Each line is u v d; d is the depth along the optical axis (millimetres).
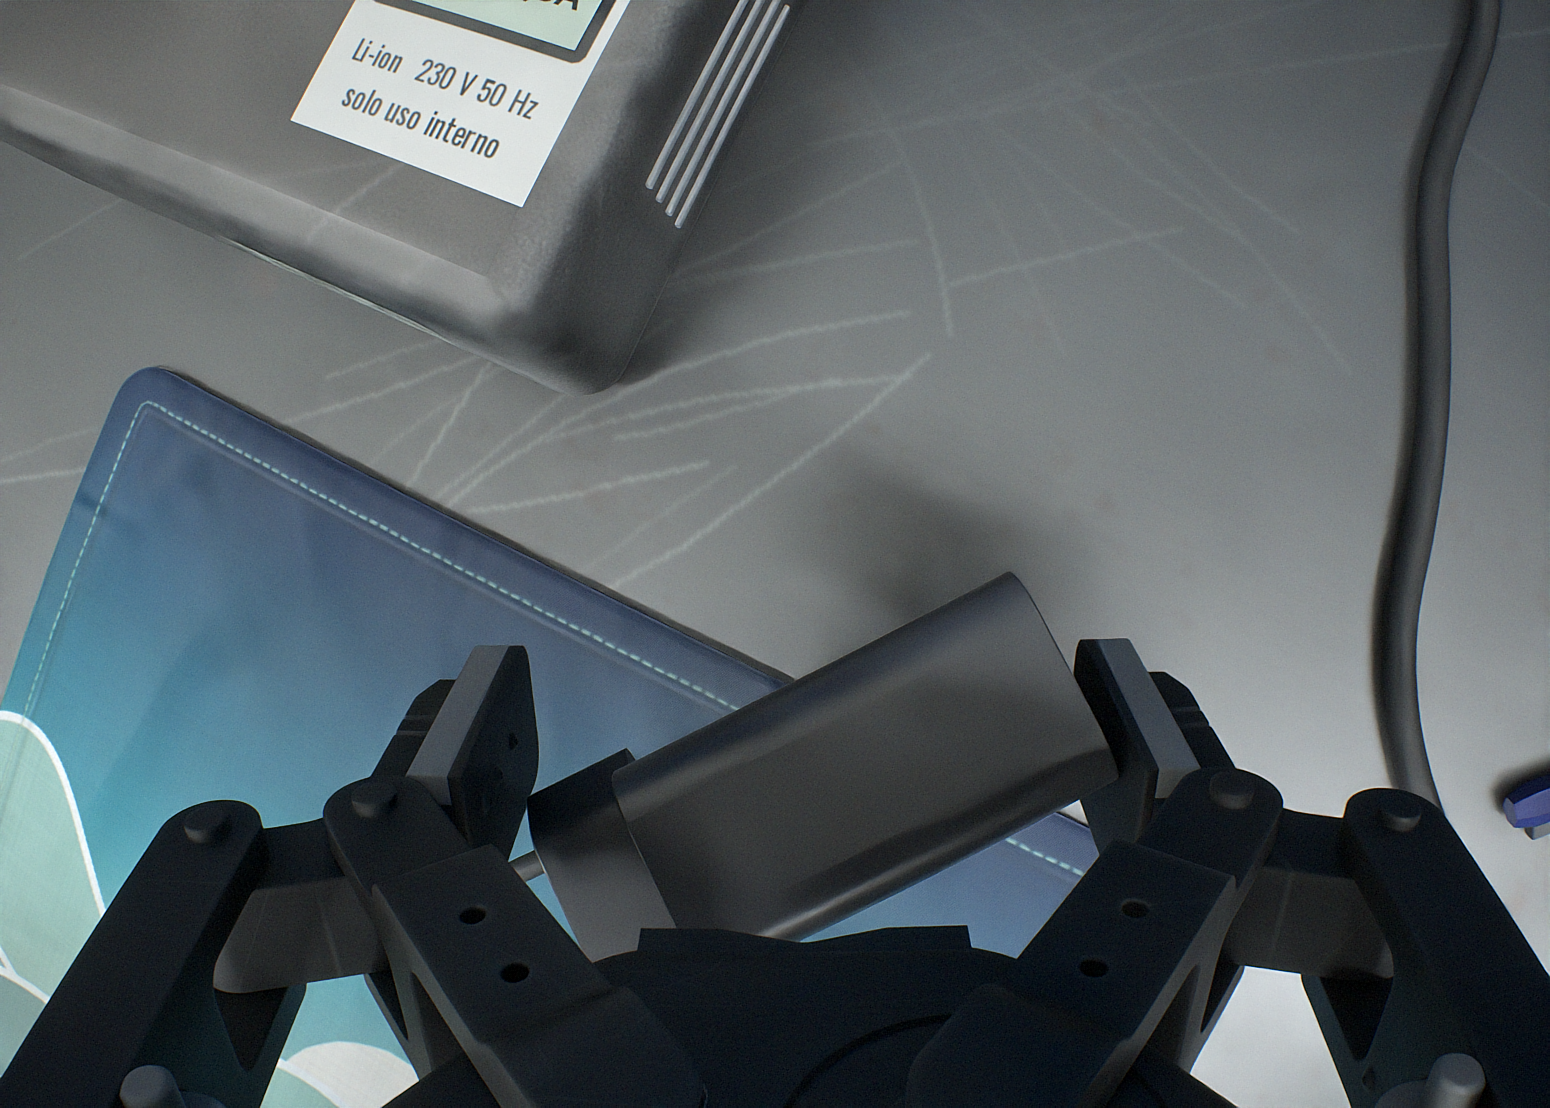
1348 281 217
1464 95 208
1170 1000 94
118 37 201
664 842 141
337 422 251
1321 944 118
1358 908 115
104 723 254
